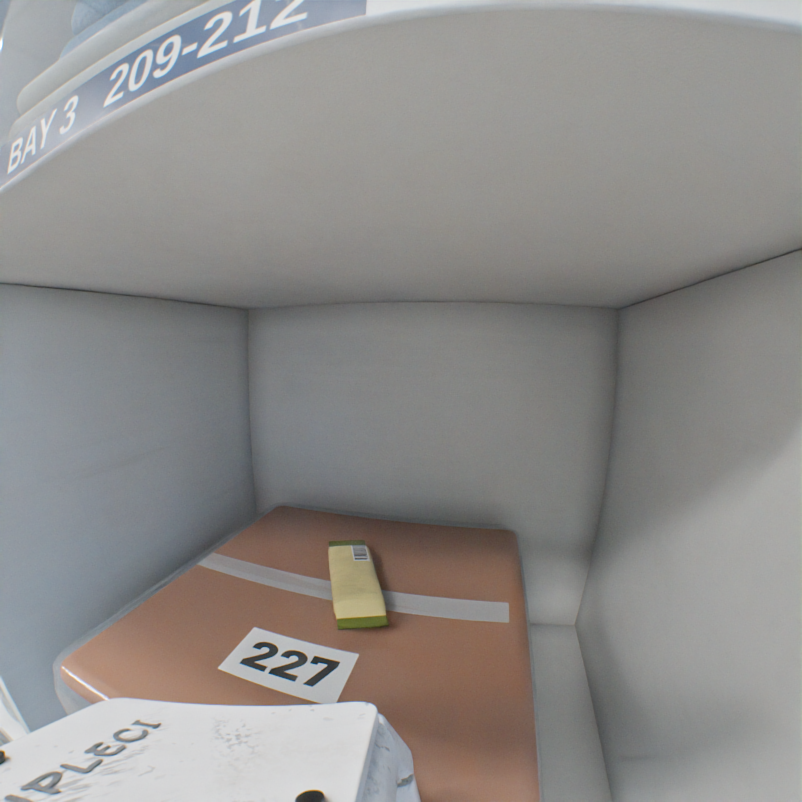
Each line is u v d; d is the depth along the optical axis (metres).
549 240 0.163
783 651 0.093
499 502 0.431
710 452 0.182
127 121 0.060
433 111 0.070
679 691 0.157
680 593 0.190
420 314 0.427
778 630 0.099
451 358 0.425
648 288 0.242
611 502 0.365
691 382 0.211
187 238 0.155
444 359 0.427
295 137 0.080
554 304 0.383
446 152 0.090
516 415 0.415
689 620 0.171
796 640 0.089
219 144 0.079
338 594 0.245
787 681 0.086
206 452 0.410
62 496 0.227
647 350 0.291
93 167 0.076
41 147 0.064
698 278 0.187
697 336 0.202
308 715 0.066
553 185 0.103
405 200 0.127
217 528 0.426
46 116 0.063
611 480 0.374
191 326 0.376
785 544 0.108
